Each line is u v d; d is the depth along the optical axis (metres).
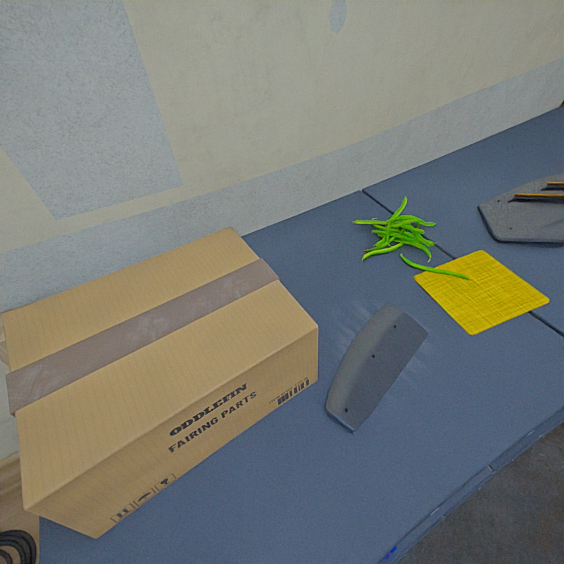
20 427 0.367
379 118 0.782
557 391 0.522
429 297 0.638
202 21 0.512
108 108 0.515
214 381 0.387
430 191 0.862
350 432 0.483
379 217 0.800
